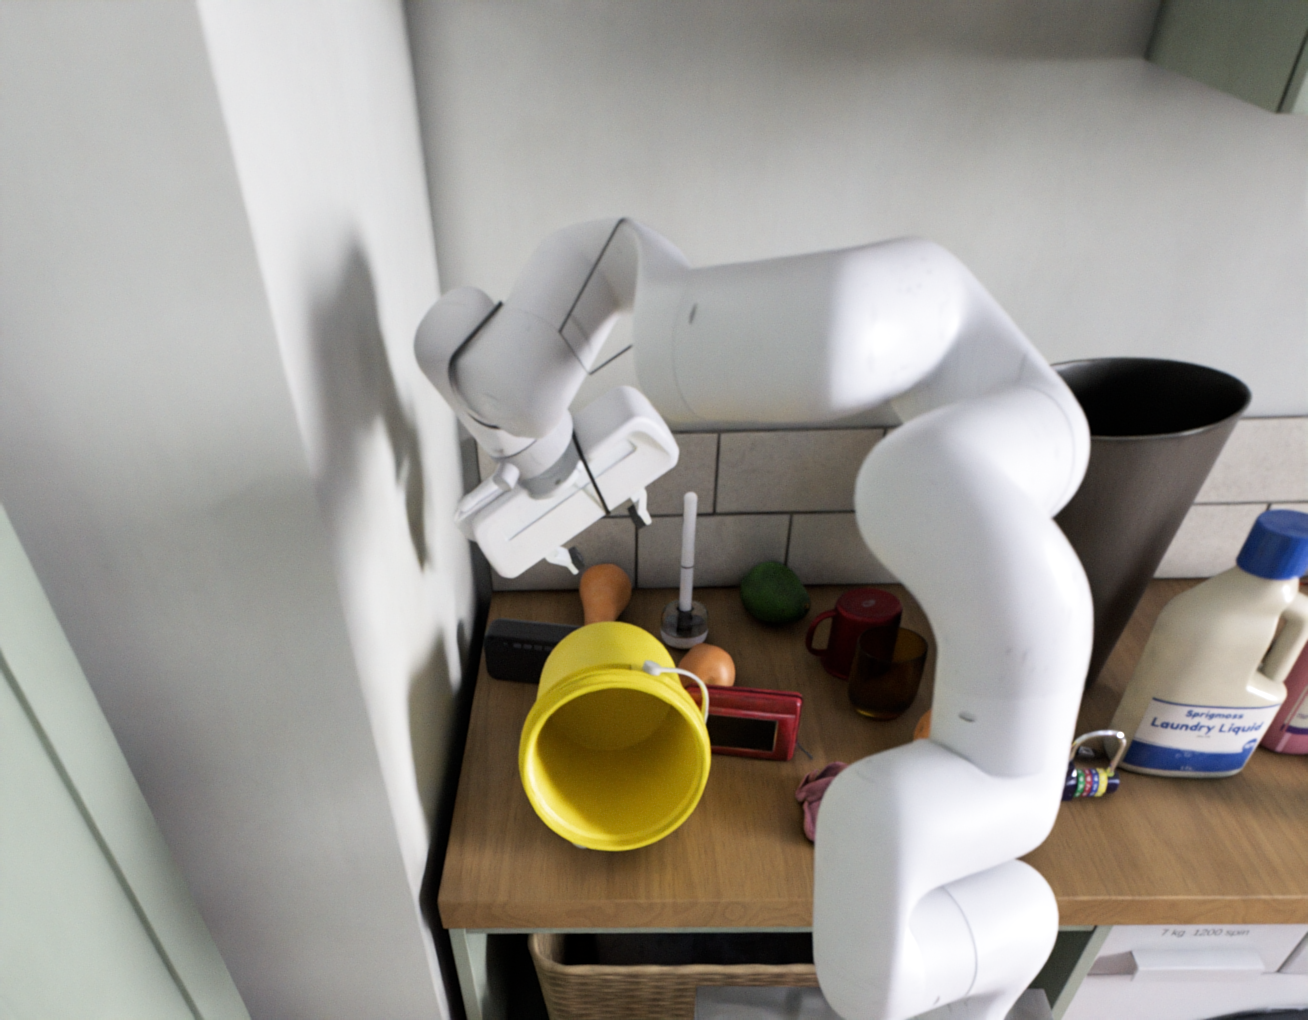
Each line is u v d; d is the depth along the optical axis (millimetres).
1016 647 546
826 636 1247
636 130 976
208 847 905
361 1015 1097
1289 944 1036
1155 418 1058
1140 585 1049
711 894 949
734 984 1131
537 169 1002
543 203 1023
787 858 979
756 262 572
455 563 1176
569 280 696
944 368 599
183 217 541
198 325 581
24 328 584
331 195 683
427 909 1007
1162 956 1041
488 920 972
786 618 1234
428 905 1013
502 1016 1314
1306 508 1235
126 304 574
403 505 903
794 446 1192
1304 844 968
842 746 1096
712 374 592
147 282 565
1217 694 959
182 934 841
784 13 910
